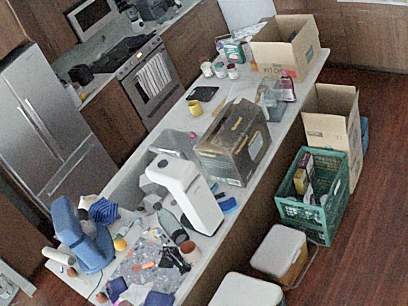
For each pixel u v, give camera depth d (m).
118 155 3.896
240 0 4.606
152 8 4.581
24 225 3.060
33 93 2.798
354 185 2.697
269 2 4.389
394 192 2.531
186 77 4.561
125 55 3.881
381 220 2.417
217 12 4.839
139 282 1.704
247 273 2.554
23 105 2.741
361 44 3.439
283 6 3.645
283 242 2.297
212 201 1.690
